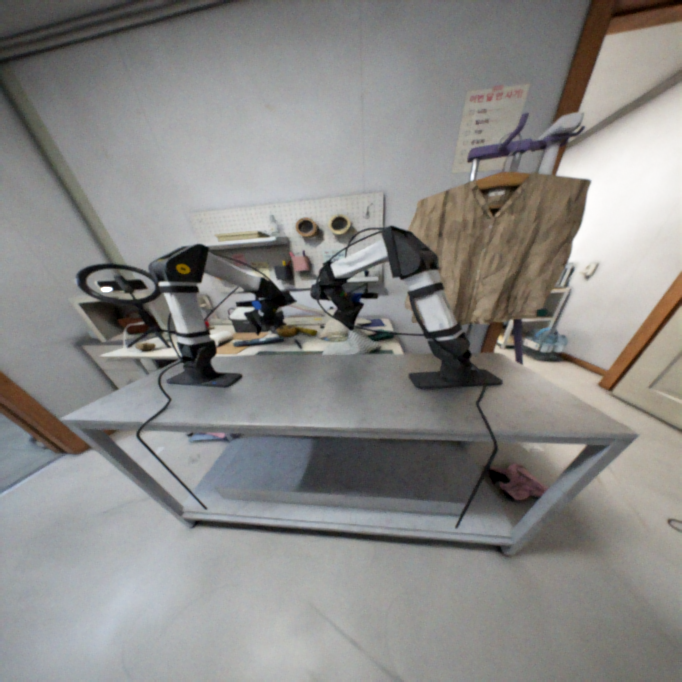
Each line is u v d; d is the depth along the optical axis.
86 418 0.446
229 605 0.574
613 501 0.765
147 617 0.562
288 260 1.136
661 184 1.241
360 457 0.776
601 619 0.518
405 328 1.287
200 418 0.424
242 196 1.019
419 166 0.886
